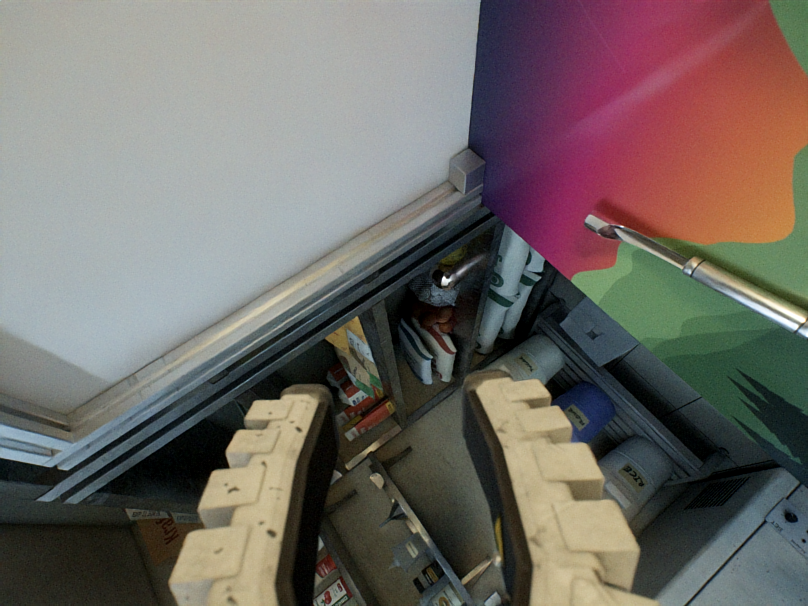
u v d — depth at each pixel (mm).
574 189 484
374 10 383
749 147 317
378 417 2014
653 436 1934
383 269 997
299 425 104
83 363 467
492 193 622
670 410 1997
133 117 328
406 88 467
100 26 280
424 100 495
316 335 1012
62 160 320
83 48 283
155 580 2155
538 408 101
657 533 1857
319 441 104
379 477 2220
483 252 1330
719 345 440
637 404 1938
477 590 2051
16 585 1501
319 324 984
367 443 2391
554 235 559
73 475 831
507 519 79
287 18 344
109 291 423
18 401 445
